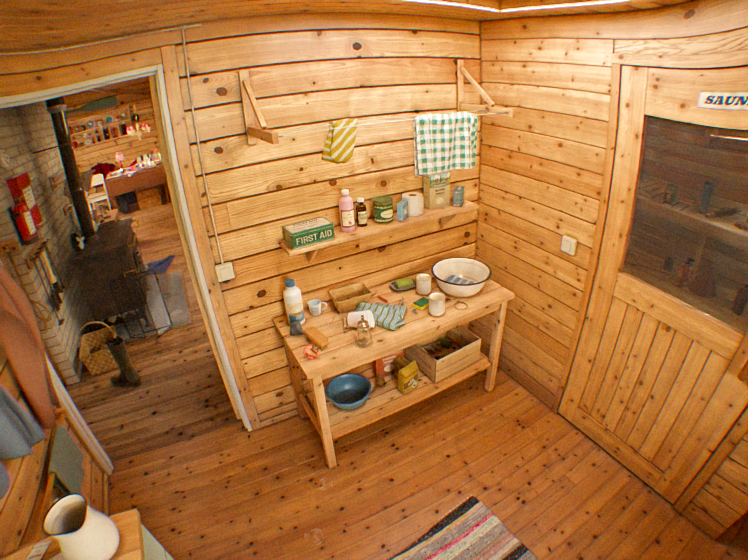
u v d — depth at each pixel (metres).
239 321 1.961
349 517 1.746
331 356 1.750
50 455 1.371
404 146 2.005
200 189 1.622
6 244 2.028
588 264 1.778
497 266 2.406
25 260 2.150
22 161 2.365
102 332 2.941
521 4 1.351
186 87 1.422
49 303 2.442
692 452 1.389
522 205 2.077
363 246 2.133
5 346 1.219
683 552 1.340
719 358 1.237
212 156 1.591
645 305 1.530
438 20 1.789
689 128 2.645
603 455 1.874
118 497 1.785
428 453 2.066
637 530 1.450
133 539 0.849
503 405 2.325
